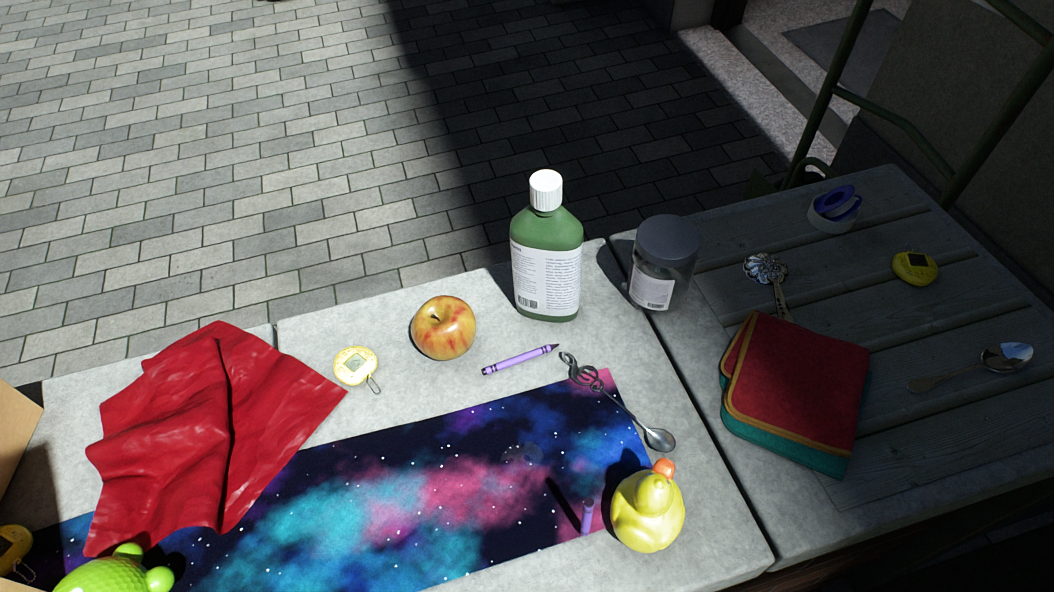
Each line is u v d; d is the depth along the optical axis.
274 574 0.540
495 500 0.571
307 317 0.720
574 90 2.364
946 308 0.677
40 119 2.434
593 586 0.524
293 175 2.142
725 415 0.612
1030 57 1.204
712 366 0.650
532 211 0.575
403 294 0.733
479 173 2.096
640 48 2.520
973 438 0.585
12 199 2.142
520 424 0.617
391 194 2.055
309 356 0.686
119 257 1.941
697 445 0.597
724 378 0.638
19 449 0.625
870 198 0.787
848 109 2.201
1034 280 1.306
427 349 0.636
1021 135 1.260
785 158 2.059
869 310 0.681
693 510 0.559
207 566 0.548
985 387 0.617
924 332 0.660
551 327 0.692
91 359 1.703
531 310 0.684
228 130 2.325
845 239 0.747
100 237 2.001
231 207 2.057
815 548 0.538
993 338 0.651
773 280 0.701
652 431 0.604
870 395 0.618
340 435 0.624
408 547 0.549
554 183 0.546
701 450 0.593
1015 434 0.585
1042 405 0.602
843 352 0.635
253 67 2.589
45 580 0.548
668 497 0.499
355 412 0.639
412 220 1.973
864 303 0.687
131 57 2.691
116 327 1.768
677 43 2.527
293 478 0.594
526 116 2.279
